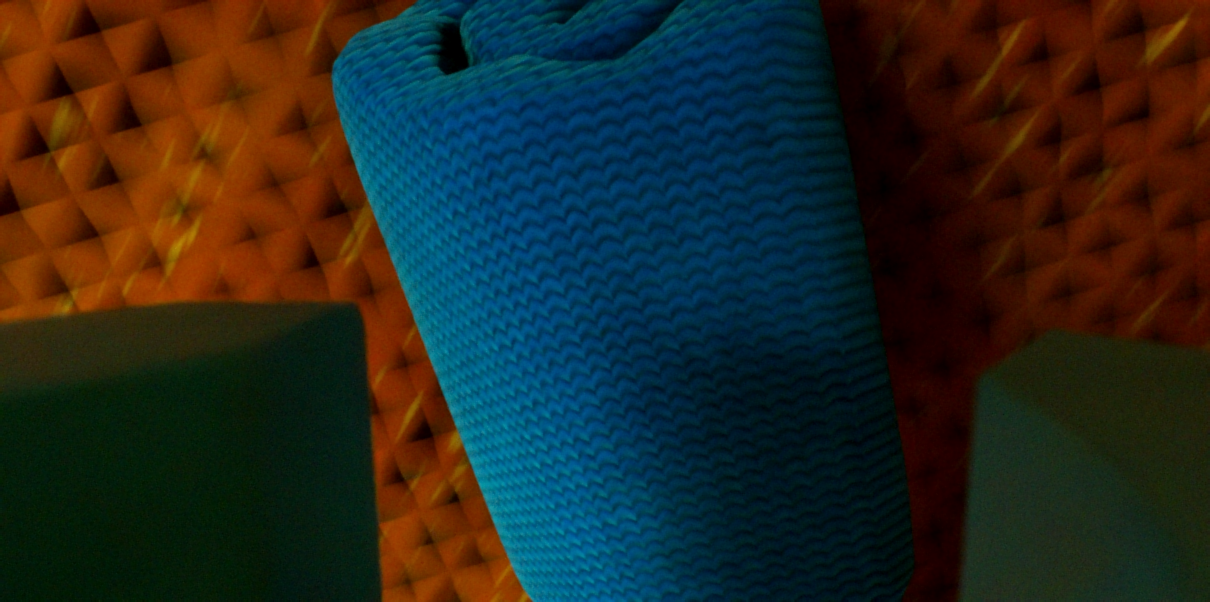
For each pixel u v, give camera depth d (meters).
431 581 0.239
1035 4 0.199
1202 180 0.217
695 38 0.142
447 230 0.152
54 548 0.054
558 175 0.143
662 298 0.152
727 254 0.151
